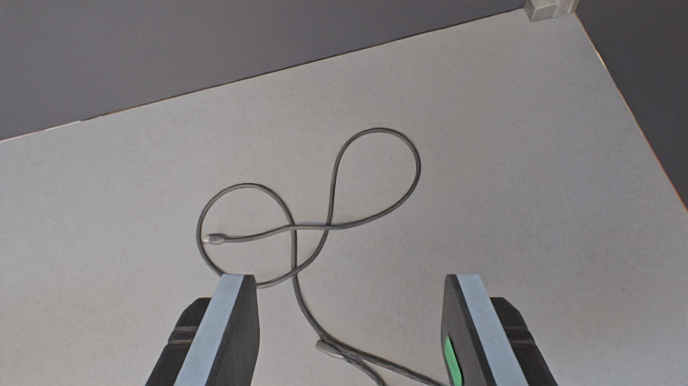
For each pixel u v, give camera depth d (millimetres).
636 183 544
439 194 562
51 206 605
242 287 104
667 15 483
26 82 568
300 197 577
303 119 619
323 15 582
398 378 490
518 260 524
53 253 580
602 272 510
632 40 544
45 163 631
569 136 574
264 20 568
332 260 544
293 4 556
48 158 634
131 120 644
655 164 551
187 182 600
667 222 524
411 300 518
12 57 531
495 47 633
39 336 542
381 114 611
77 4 490
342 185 578
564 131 577
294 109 626
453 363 102
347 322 516
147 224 583
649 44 519
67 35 521
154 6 514
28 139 648
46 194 613
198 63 606
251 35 584
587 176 553
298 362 505
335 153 596
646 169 549
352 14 592
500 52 630
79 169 622
